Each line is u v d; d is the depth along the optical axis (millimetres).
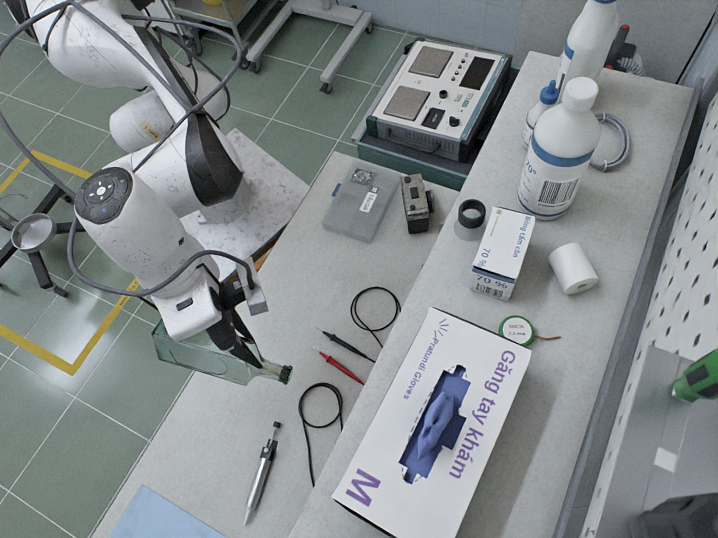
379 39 2816
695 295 451
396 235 1213
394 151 1404
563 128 551
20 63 3097
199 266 618
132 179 542
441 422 491
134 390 2082
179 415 1083
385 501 496
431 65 1419
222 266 1310
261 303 683
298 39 2895
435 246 689
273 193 1393
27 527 1895
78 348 2197
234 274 1316
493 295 639
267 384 1090
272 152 2551
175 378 2084
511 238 608
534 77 799
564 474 549
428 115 1337
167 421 1080
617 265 646
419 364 551
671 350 456
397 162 1405
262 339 1137
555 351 608
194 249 620
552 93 651
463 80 1377
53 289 2257
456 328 564
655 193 685
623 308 621
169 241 575
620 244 658
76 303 2298
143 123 1045
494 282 606
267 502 986
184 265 595
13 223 2245
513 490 548
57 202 2575
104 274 2349
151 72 610
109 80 679
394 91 1404
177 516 993
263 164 1442
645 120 738
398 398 538
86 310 2276
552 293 640
